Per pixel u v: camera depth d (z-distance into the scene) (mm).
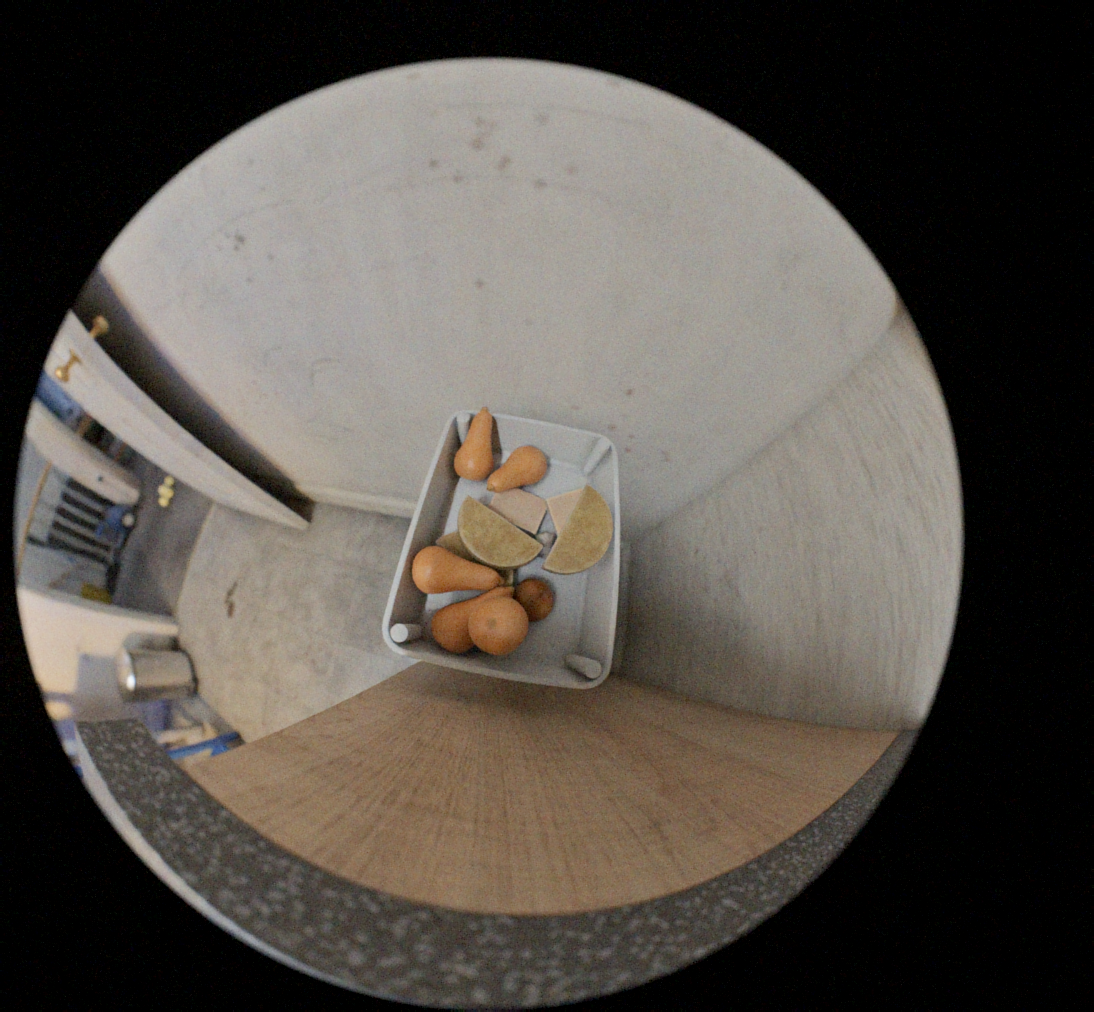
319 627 858
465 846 64
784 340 157
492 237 177
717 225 93
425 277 229
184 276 139
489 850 63
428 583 312
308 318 278
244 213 98
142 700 410
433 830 71
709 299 169
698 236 114
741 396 259
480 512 366
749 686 267
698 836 55
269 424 558
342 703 179
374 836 59
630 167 78
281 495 1058
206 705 678
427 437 543
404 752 134
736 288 141
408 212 152
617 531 332
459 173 112
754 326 167
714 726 211
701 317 193
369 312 277
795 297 105
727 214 77
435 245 190
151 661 514
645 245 147
